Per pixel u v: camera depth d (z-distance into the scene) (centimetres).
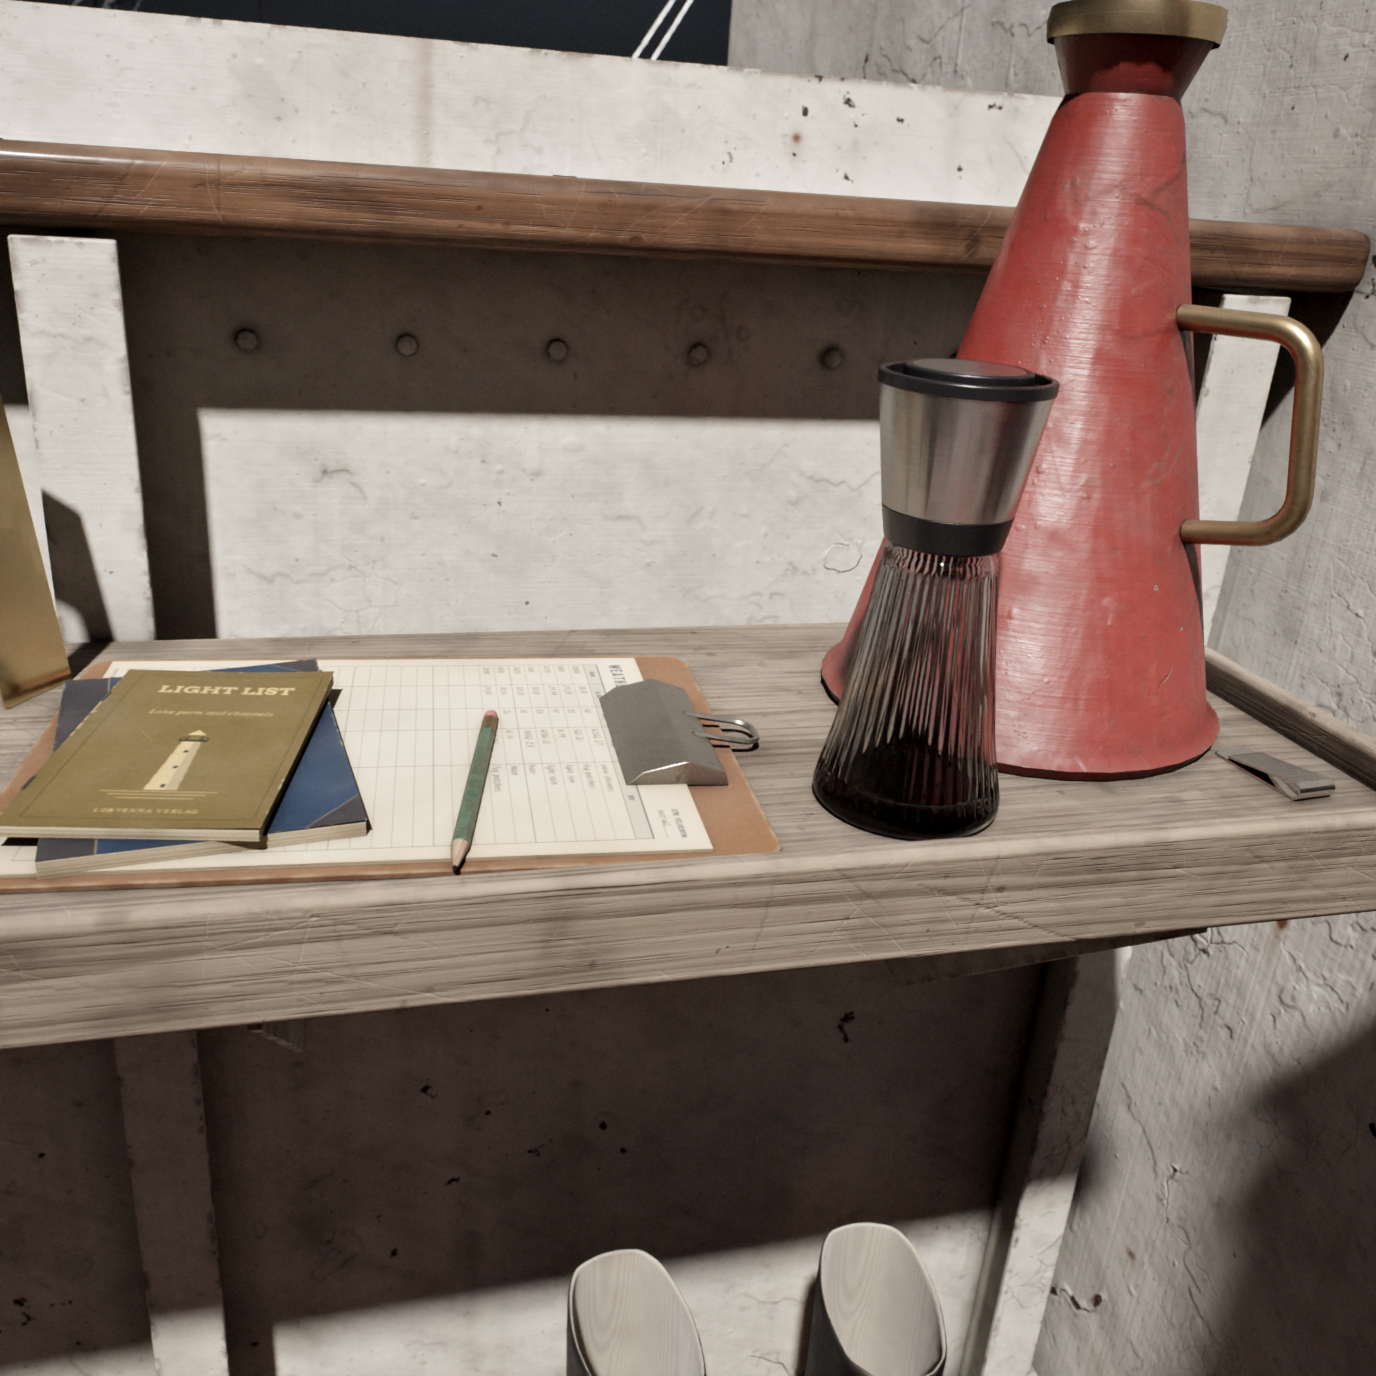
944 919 50.0
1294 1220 89.3
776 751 60.6
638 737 58.3
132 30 76.9
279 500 74.7
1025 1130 109.2
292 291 70.4
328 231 63.5
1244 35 90.0
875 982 101.1
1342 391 82.3
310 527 75.8
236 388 71.7
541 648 71.8
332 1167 94.7
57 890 45.2
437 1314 103.2
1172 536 59.2
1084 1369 116.5
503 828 50.8
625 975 47.1
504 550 79.4
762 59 190.4
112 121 77.8
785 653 73.5
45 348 62.5
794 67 177.4
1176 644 60.5
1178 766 61.0
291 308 70.8
